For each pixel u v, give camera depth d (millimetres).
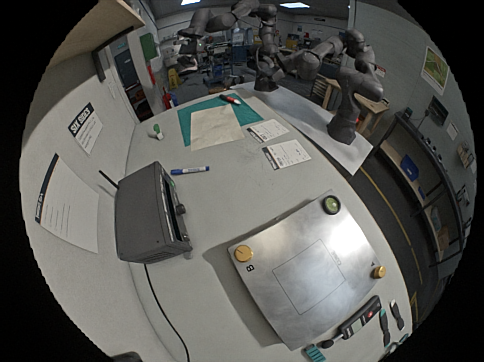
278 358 119
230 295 242
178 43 388
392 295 149
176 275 262
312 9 2197
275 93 965
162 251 219
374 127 1536
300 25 3688
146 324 147
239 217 355
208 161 463
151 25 1388
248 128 554
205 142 516
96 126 281
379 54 828
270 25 557
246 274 226
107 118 364
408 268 626
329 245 246
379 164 1557
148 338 105
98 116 295
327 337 140
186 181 419
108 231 244
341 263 219
